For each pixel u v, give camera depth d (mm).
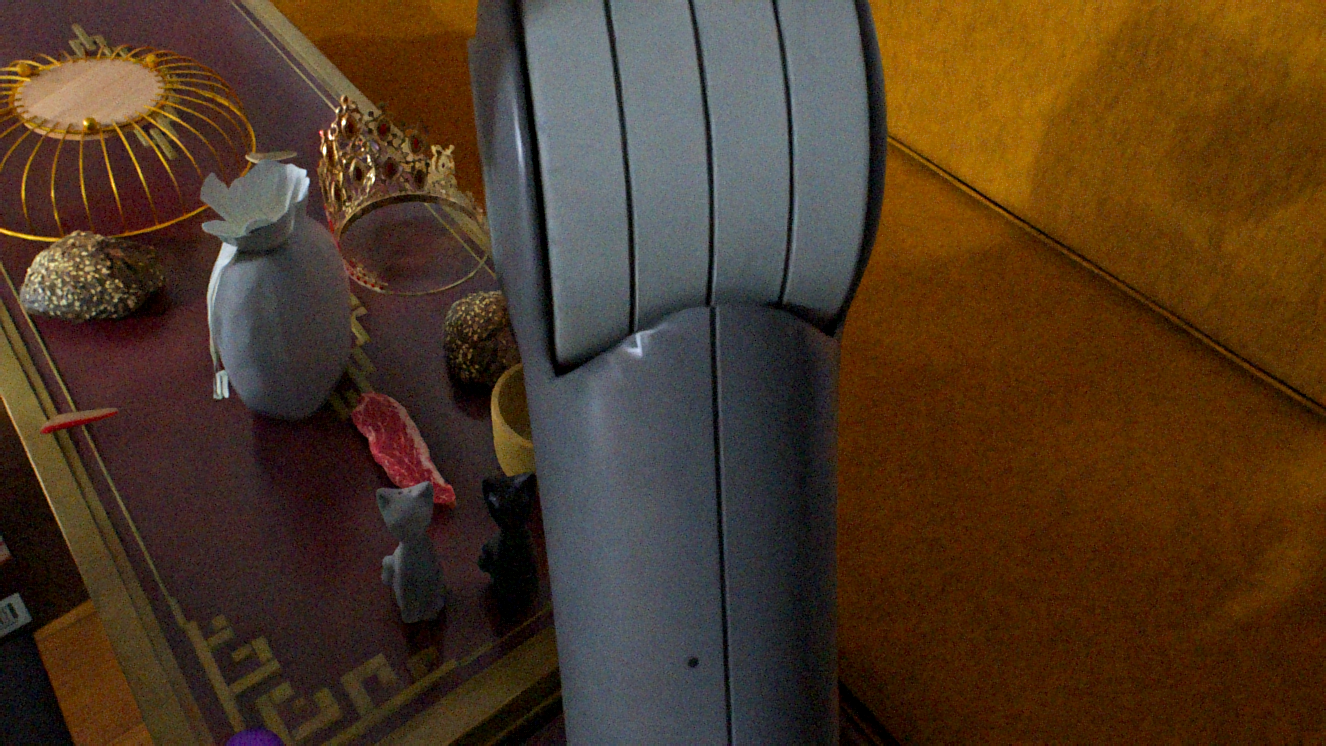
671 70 214
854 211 228
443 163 1053
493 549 721
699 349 236
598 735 293
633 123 213
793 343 245
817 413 261
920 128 1520
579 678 292
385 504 663
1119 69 1250
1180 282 1285
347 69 1598
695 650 267
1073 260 1411
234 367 800
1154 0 1191
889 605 969
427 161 1057
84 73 1064
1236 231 1209
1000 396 1193
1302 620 1007
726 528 255
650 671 272
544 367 256
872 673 929
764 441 250
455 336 895
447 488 796
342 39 1665
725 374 240
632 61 214
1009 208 1451
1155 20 1198
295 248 773
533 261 225
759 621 268
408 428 837
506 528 679
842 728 963
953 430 1144
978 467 1107
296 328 780
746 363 240
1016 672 931
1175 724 910
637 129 213
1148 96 1234
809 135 220
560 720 1210
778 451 253
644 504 253
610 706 284
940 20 1427
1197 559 1047
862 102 220
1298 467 1157
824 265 235
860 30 227
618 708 282
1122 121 1270
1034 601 988
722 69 216
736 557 259
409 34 1698
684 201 219
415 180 1067
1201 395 1229
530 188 217
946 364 1225
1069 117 1324
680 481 249
